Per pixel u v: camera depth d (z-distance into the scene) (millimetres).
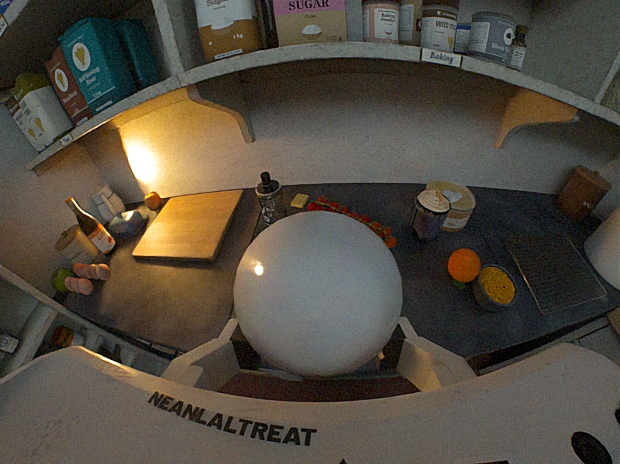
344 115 533
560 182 560
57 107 272
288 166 667
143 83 335
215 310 412
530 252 426
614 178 401
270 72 433
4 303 251
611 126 310
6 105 206
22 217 326
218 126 560
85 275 416
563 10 148
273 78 445
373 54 224
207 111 521
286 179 705
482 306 345
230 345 72
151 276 482
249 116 533
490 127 486
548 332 276
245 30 218
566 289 311
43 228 405
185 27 209
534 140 472
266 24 269
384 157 622
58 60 193
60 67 204
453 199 489
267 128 570
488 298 320
